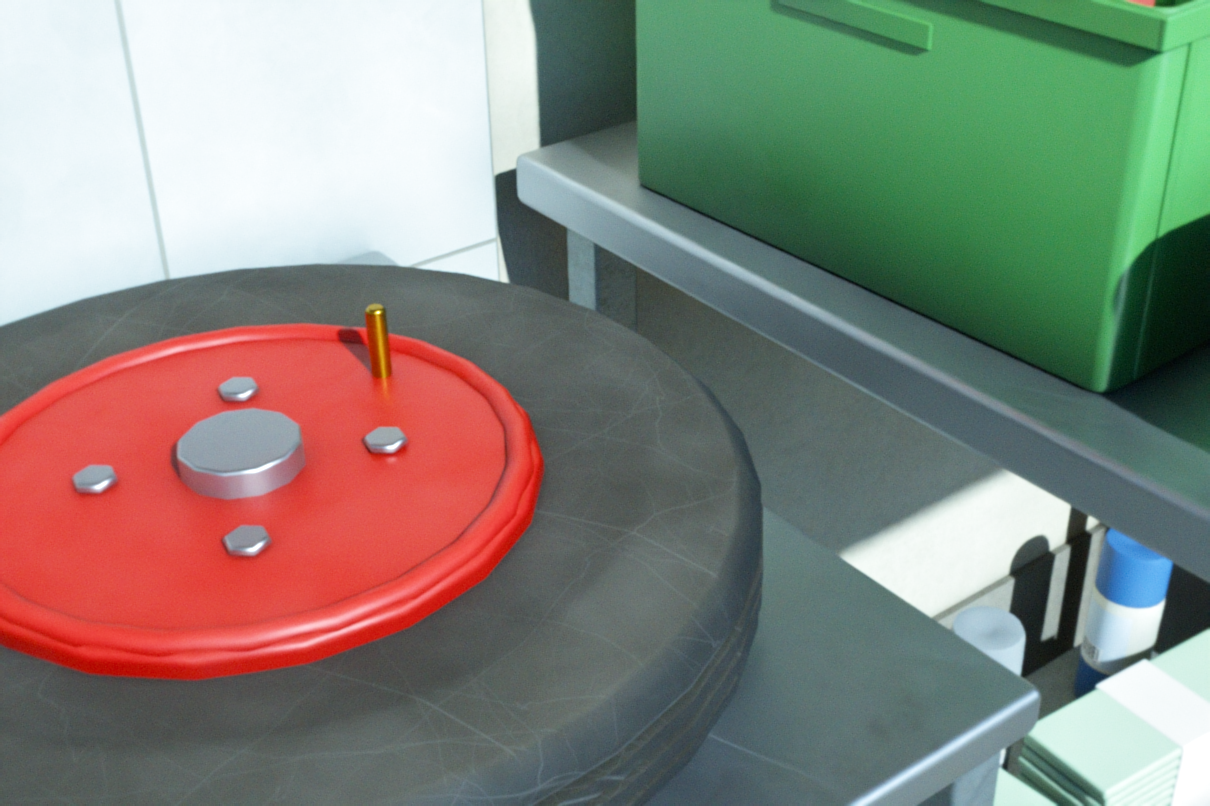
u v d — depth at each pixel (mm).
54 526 527
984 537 1417
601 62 938
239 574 502
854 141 708
